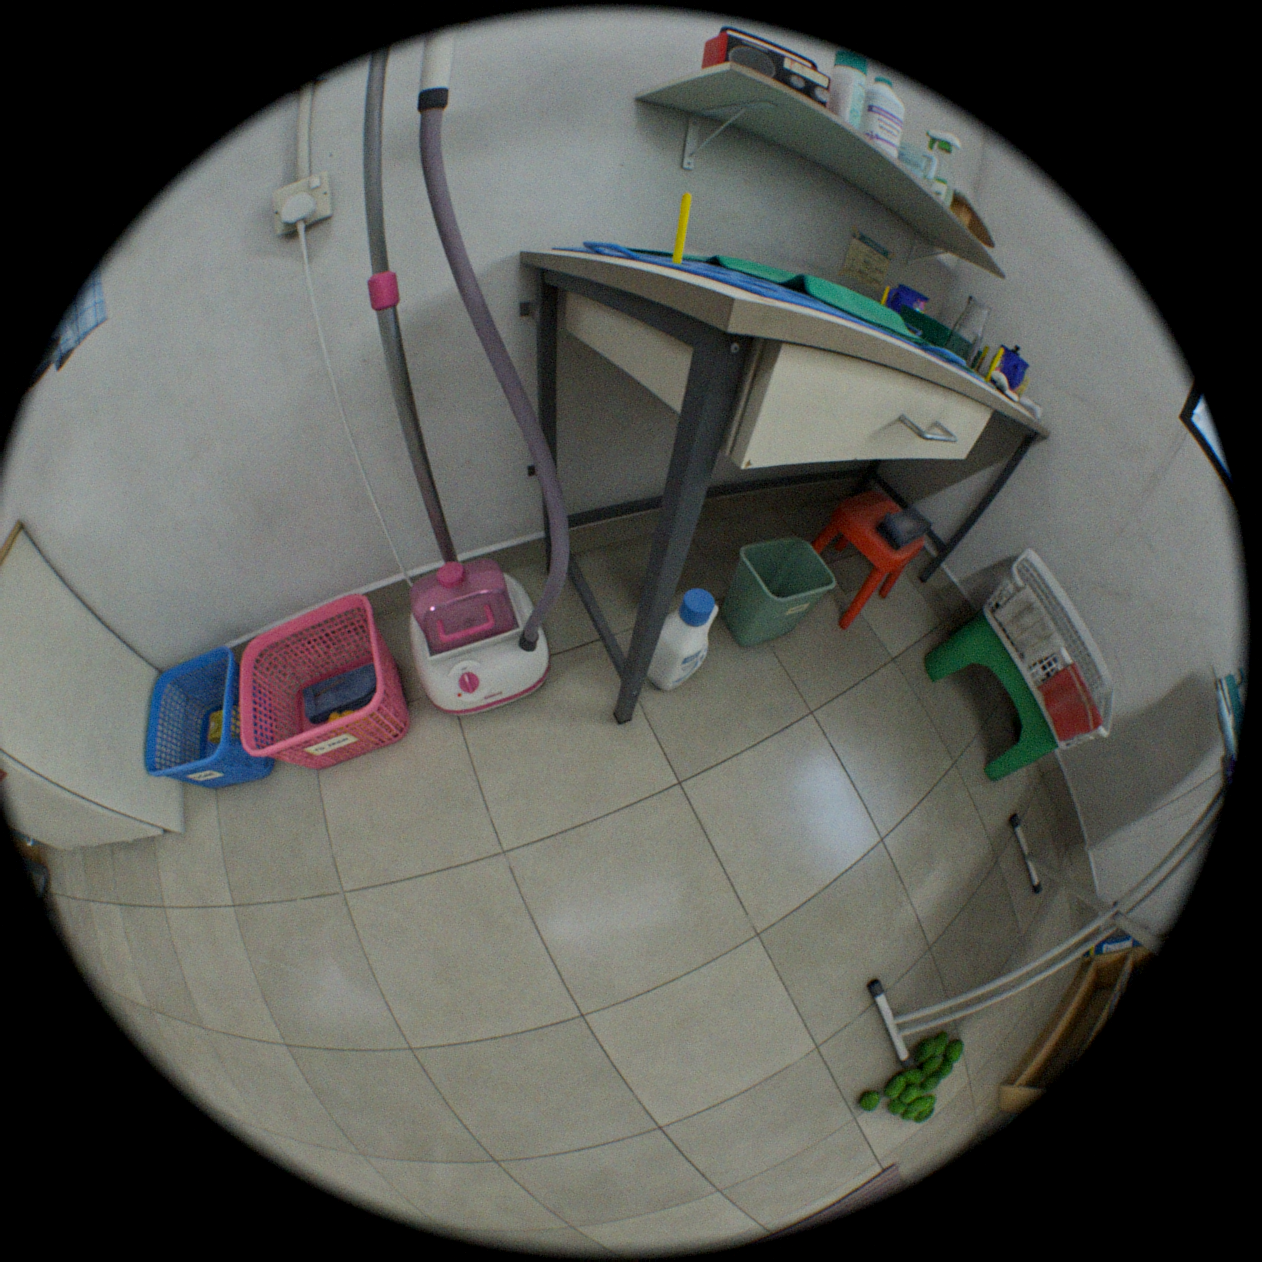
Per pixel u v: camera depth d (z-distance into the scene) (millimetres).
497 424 715
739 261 334
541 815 752
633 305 288
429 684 730
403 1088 328
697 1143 291
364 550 808
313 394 469
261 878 550
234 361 323
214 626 691
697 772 826
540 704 886
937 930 577
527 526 992
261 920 489
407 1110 285
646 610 511
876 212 399
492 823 732
